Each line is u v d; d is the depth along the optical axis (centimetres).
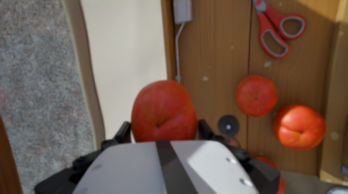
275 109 42.6
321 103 39.6
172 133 16.7
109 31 35.9
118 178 8.7
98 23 33.5
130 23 43.1
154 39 56.8
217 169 9.4
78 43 30.1
